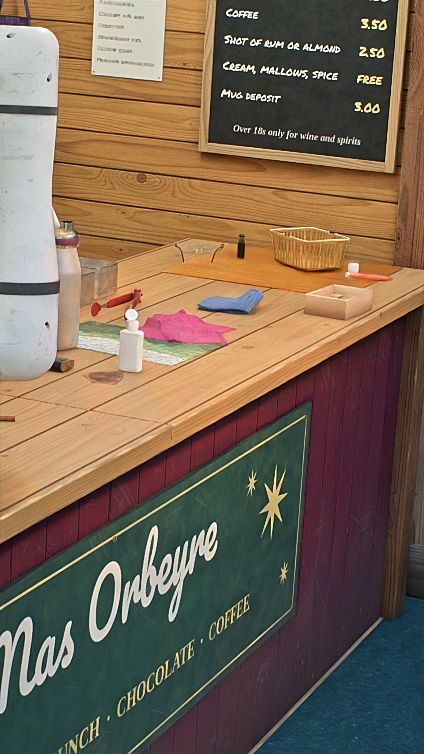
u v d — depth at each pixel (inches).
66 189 189.23
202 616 134.86
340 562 167.41
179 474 127.58
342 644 172.25
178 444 126.54
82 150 187.47
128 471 119.27
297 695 161.50
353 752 152.58
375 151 173.47
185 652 132.76
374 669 170.15
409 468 178.96
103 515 116.67
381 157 173.35
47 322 101.62
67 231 130.19
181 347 134.81
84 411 115.93
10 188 100.07
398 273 170.44
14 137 99.48
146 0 180.69
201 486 130.55
